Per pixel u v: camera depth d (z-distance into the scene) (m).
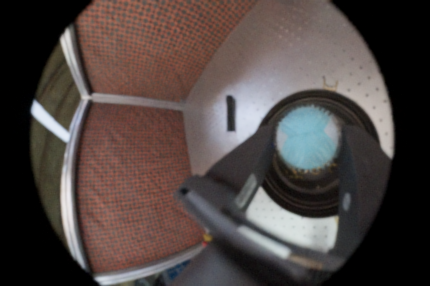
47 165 0.447
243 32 0.283
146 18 0.205
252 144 0.079
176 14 0.225
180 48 0.361
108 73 0.329
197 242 0.434
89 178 0.285
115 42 0.231
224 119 0.381
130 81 0.425
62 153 0.757
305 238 0.137
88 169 0.295
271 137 0.080
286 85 0.200
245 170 0.062
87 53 0.199
